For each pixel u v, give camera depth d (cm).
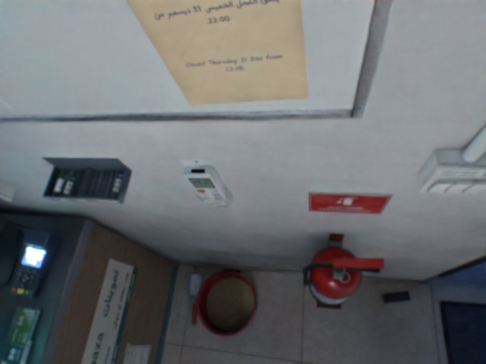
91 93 40.4
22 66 37.0
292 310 159.5
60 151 60.2
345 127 43.3
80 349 97.0
